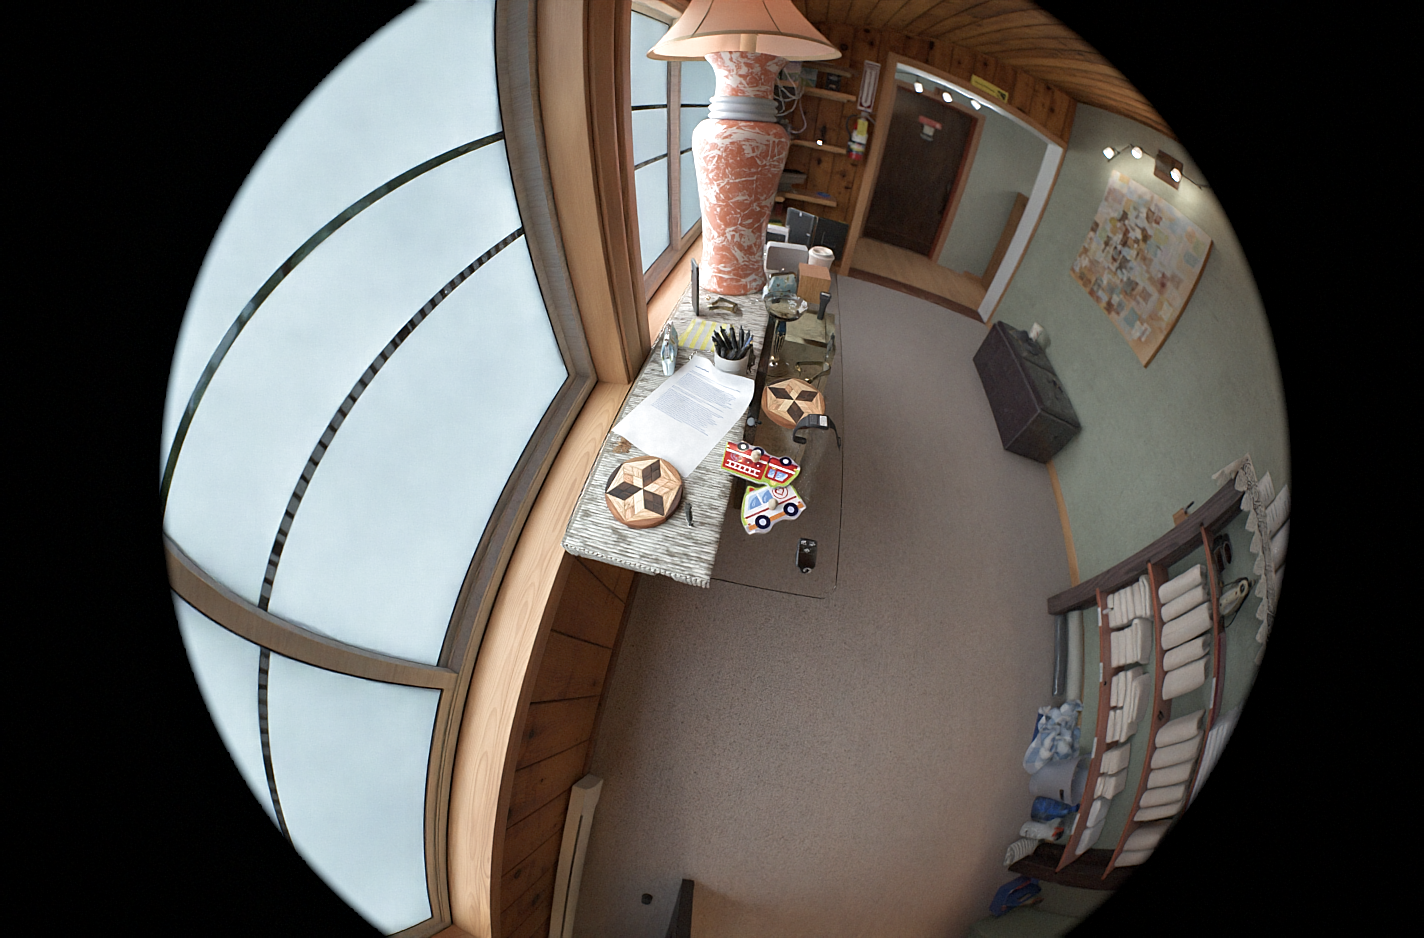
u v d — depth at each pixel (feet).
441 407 1.427
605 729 3.388
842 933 1.621
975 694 3.601
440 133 0.636
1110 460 3.841
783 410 2.560
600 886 2.114
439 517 1.537
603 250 1.845
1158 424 2.557
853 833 2.696
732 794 3.057
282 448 0.514
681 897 1.881
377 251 0.712
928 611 4.281
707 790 3.075
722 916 1.969
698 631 4.110
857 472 5.408
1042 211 4.791
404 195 0.688
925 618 4.230
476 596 1.827
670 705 3.618
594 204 1.561
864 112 4.579
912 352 7.220
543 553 2.118
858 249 10.328
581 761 2.913
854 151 5.505
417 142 0.558
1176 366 1.934
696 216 4.449
